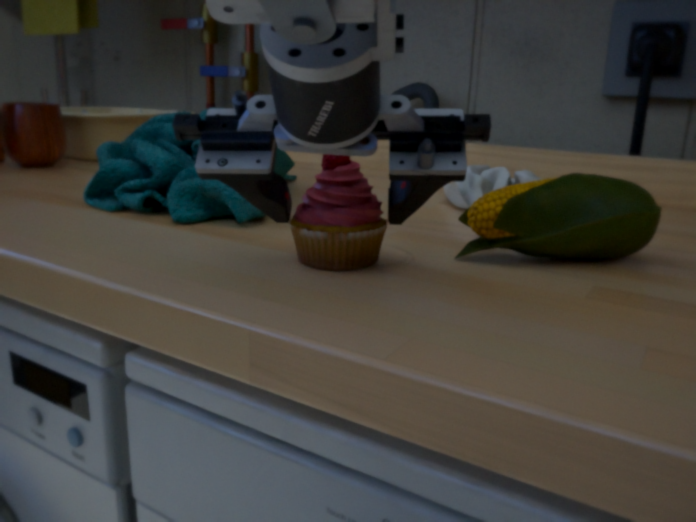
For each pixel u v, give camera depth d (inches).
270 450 14.21
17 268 15.72
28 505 21.86
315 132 11.73
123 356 17.75
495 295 13.89
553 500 11.10
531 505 11.04
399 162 13.01
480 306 13.13
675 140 31.06
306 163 37.25
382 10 9.89
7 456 21.89
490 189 24.09
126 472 18.62
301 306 12.73
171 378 15.68
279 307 12.62
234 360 12.10
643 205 16.18
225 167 13.16
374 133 13.01
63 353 18.50
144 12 48.93
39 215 20.34
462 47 35.87
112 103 53.33
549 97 33.89
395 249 17.63
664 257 17.87
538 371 10.11
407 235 19.42
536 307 13.19
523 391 9.40
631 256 17.84
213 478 15.53
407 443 12.77
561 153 29.70
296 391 11.38
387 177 32.45
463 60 36.01
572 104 33.33
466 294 13.88
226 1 8.89
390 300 13.30
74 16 40.53
